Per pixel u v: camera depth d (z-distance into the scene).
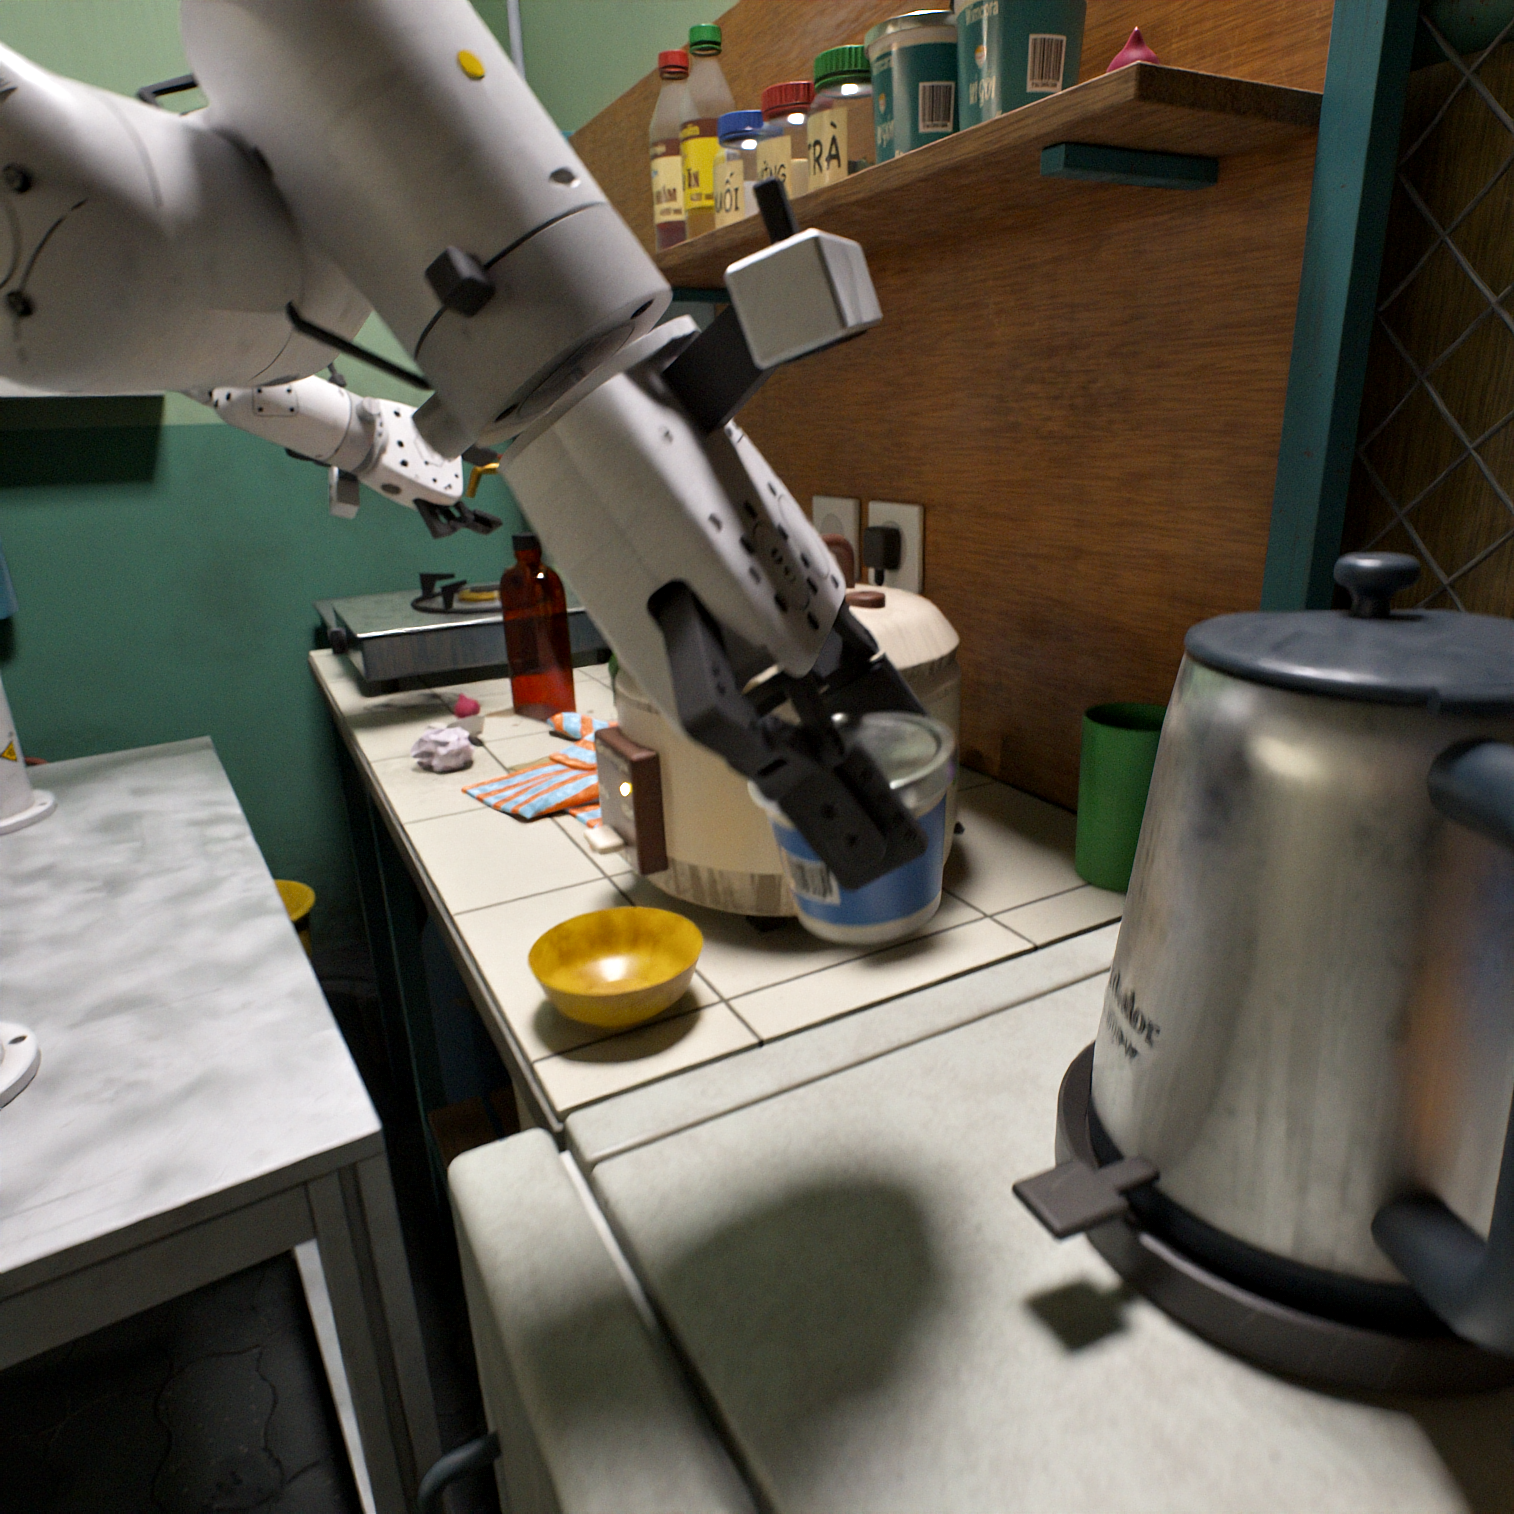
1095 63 0.701
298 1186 0.518
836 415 1.059
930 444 0.932
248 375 0.314
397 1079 1.810
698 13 1.198
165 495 1.936
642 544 0.277
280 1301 1.383
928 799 0.327
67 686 1.942
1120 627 0.772
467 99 0.263
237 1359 1.299
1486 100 0.522
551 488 0.278
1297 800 0.287
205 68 0.266
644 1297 0.363
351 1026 2.017
